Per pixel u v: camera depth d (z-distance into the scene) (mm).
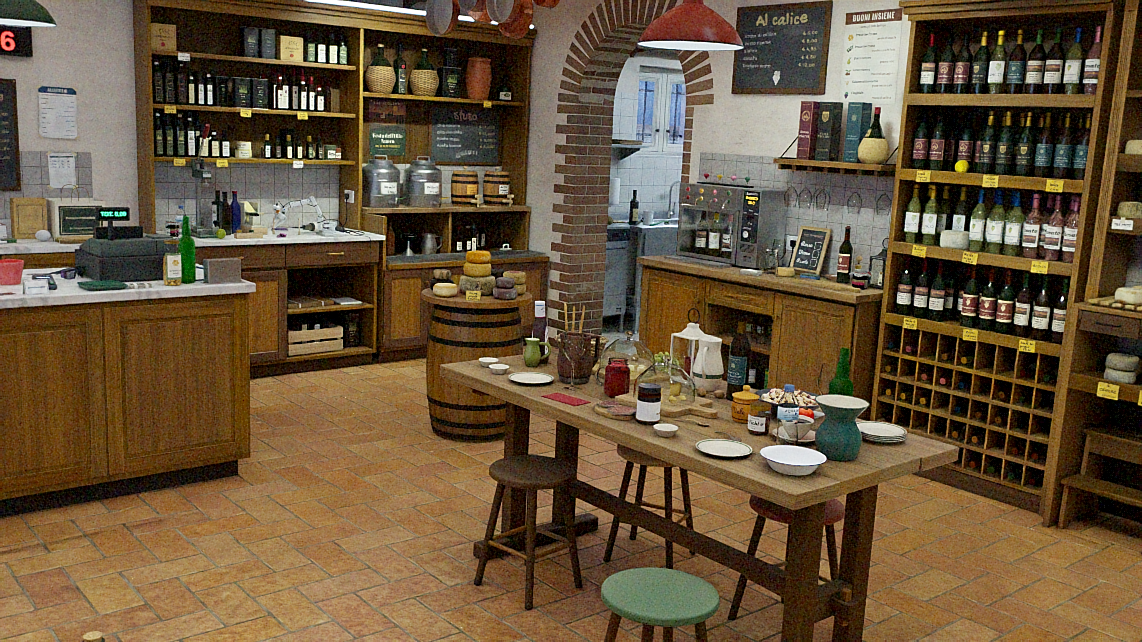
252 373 6708
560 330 8035
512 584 3874
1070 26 4899
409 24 7276
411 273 7270
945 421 5309
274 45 6814
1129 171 4455
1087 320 4518
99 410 4373
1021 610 3859
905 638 3597
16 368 4141
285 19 6703
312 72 7200
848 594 3098
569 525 3820
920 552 4365
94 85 6338
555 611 3674
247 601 3638
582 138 7743
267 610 3583
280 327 6712
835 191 5992
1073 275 4660
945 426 5276
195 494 4631
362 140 7530
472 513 4561
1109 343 4803
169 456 4598
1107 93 4535
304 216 7343
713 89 6646
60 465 4315
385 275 7140
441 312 5516
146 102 6337
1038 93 4794
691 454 3018
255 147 7033
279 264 6634
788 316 5734
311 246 6754
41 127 6182
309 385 6608
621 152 9139
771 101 6300
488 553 3836
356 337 7228
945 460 3184
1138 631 3733
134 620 3464
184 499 4565
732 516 4675
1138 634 3710
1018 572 4206
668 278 6418
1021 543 4518
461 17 7483
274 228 7020
